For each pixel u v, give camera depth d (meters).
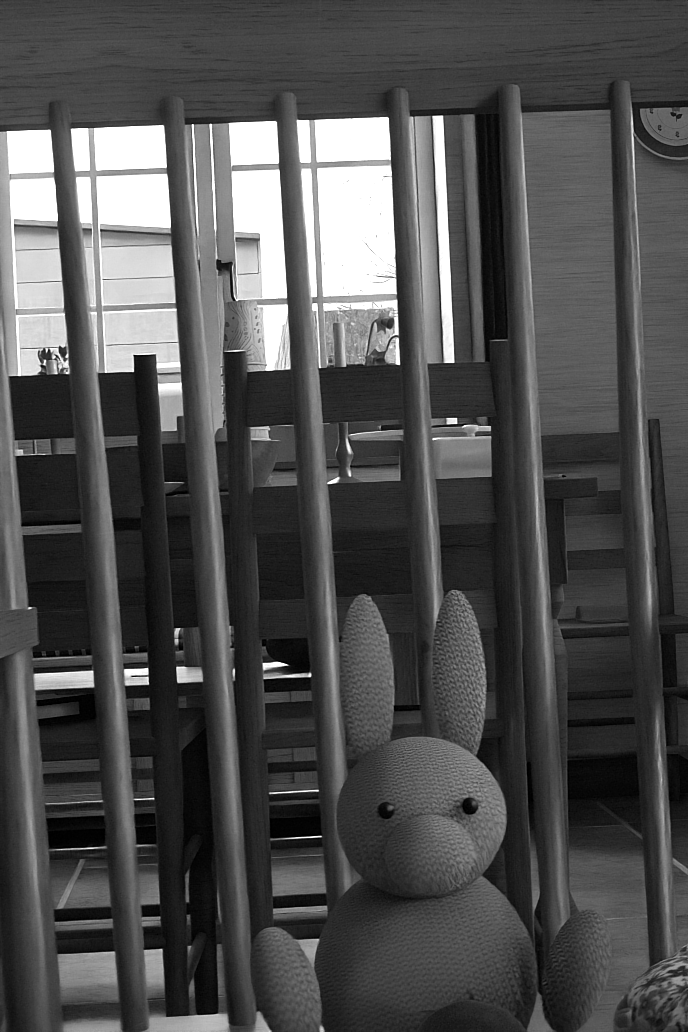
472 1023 0.861
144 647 4.495
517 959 0.931
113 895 1.132
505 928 0.934
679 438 4.964
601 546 4.952
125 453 2.450
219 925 3.139
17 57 1.278
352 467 4.922
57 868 4.278
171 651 2.483
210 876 2.850
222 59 1.297
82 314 1.238
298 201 1.266
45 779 3.385
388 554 2.815
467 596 2.508
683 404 4.965
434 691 0.945
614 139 1.289
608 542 4.953
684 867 3.948
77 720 2.737
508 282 1.258
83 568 2.452
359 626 0.941
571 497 2.765
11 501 1.188
